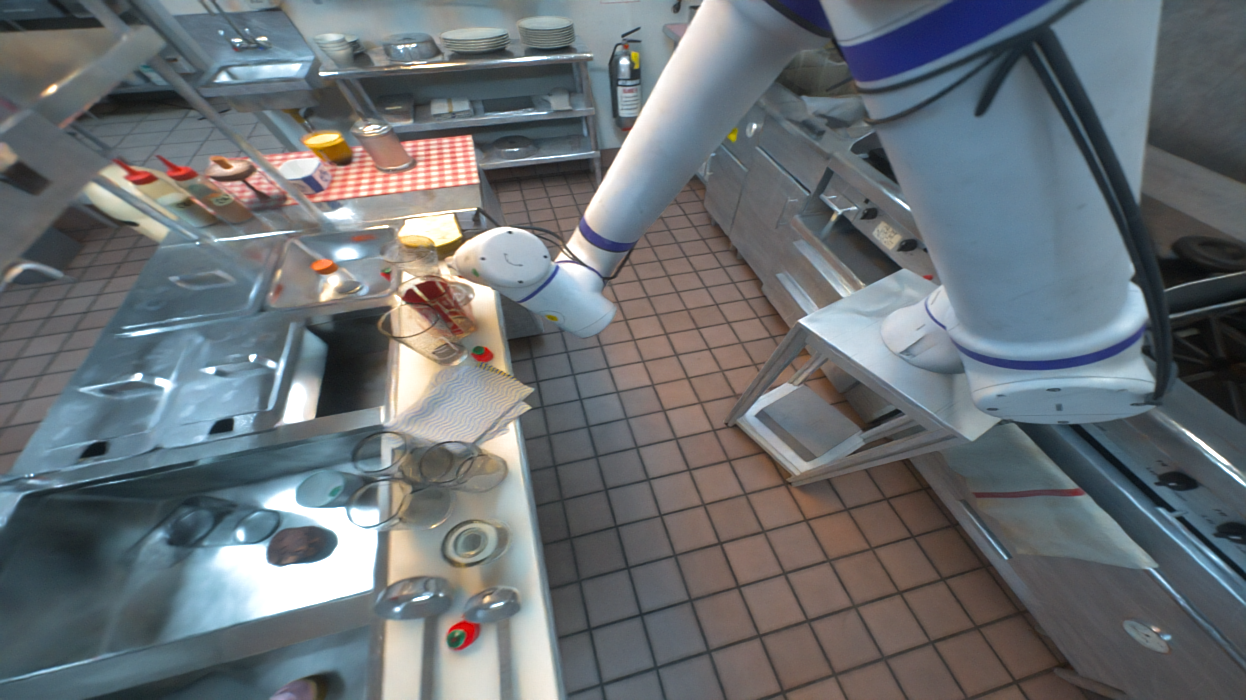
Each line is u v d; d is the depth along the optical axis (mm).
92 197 1592
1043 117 214
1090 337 370
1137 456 745
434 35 1907
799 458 1334
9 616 528
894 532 1321
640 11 2011
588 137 2484
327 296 947
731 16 309
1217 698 721
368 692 440
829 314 795
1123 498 763
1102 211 264
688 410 1602
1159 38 1011
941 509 1369
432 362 721
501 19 1911
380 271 1003
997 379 463
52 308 1933
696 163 453
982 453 958
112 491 643
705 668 1100
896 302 817
